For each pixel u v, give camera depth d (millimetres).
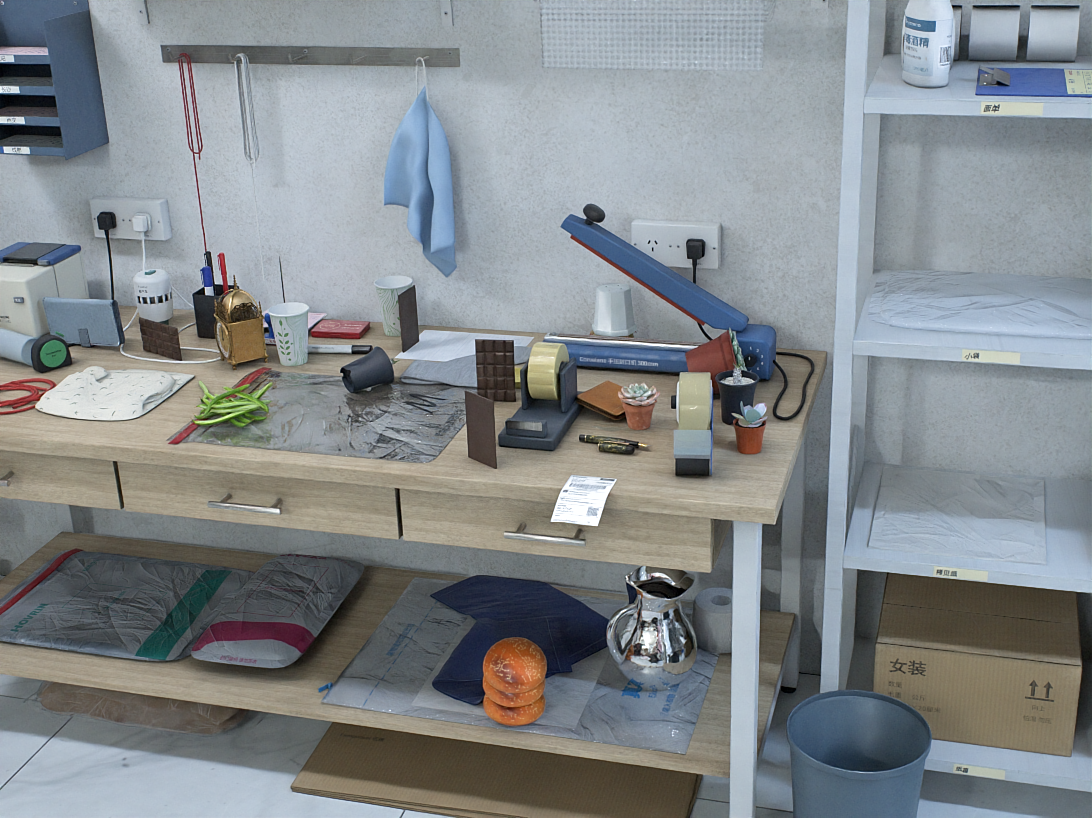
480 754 2957
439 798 2833
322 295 3191
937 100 2281
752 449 2463
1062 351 2384
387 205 3067
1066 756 2714
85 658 2993
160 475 2616
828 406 2968
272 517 2583
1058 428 2855
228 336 2886
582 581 3284
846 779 2421
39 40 3142
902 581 2930
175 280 3278
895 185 2765
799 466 2936
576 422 2618
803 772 2481
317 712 2790
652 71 2810
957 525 2695
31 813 2860
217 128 3108
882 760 2634
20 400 2779
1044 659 2656
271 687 2873
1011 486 2834
